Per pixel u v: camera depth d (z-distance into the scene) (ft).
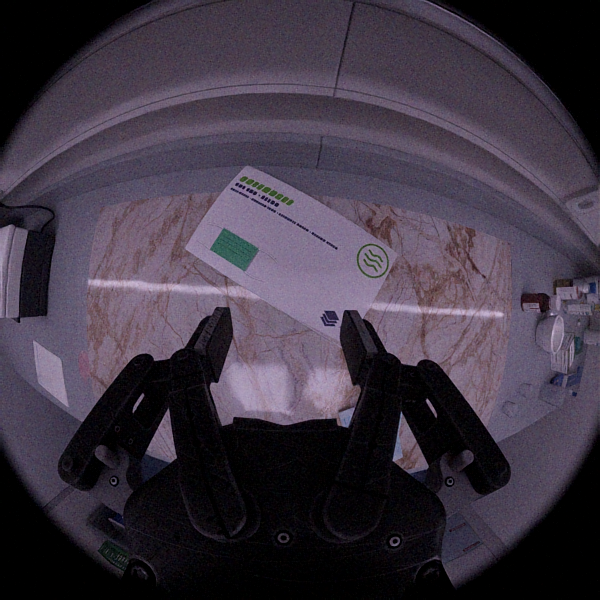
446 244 1.082
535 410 1.114
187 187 1.055
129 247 1.041
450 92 0.323
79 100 0.253
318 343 1.062
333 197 1.068
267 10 0.172
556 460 1.026
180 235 1.050
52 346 1.018
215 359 0.290
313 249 0.636
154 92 0.379
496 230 1.100
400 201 1.081
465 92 0.295
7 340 0.981
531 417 1.112
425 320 1.076
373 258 0.644
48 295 1.020
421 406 0.248
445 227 1.083
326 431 0.170
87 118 0.354
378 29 0.199
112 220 1.038
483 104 0.302
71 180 0.810
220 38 0.242
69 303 1.029
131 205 1.042
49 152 0.397
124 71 0.244
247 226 0.632
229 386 1.051
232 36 0.242
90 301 1.031
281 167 1.068
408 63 0.281
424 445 0.196
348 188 1.075
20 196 0.697
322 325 0.642
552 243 1.043
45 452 1.394
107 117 0.402
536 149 0.325
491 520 1.612
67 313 1.027
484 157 0.669
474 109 0.340
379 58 0.293
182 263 1.049
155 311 1.044
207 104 0.622
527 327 1.106
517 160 0.442
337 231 0.642
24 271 0.729
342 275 0.638
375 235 1.072
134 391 0.180
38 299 0.904
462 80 0.259
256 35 0.249
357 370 0.290
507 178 0.726
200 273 1.051
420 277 1.077
